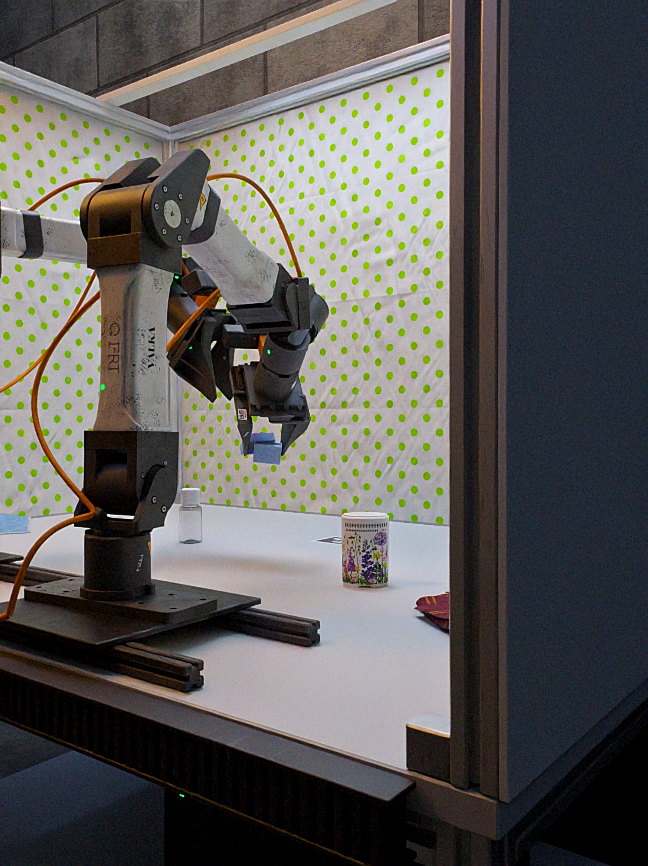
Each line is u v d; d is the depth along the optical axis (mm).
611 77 546
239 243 917
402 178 1536
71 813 1446
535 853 1309
